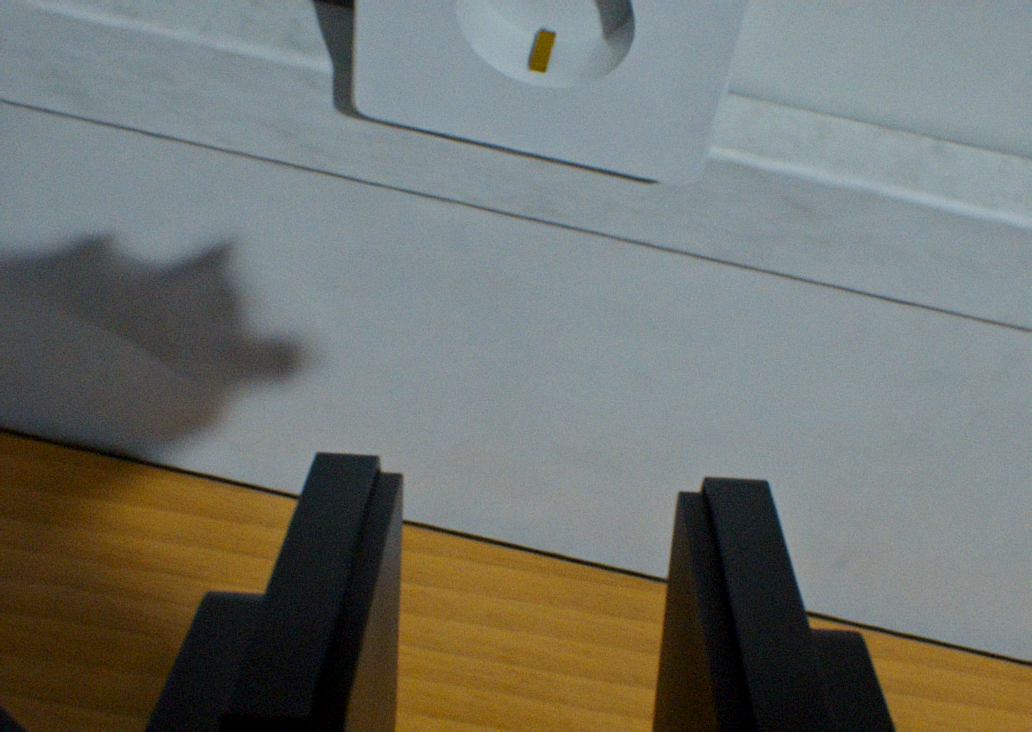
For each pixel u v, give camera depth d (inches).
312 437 21.94
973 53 14.38
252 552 22.10
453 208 17.48
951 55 14.44
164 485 22.58
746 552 4.37
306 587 4.04
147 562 21.81
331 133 15.41
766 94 15.25
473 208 17.42
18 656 20.76
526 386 19.96
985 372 17.99
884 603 22.57
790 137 14.85
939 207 14.64
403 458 21.92
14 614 21.11
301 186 17.68
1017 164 15.00
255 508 22.53
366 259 18.51
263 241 18.61
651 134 13.62
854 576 22.13
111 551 21.85
